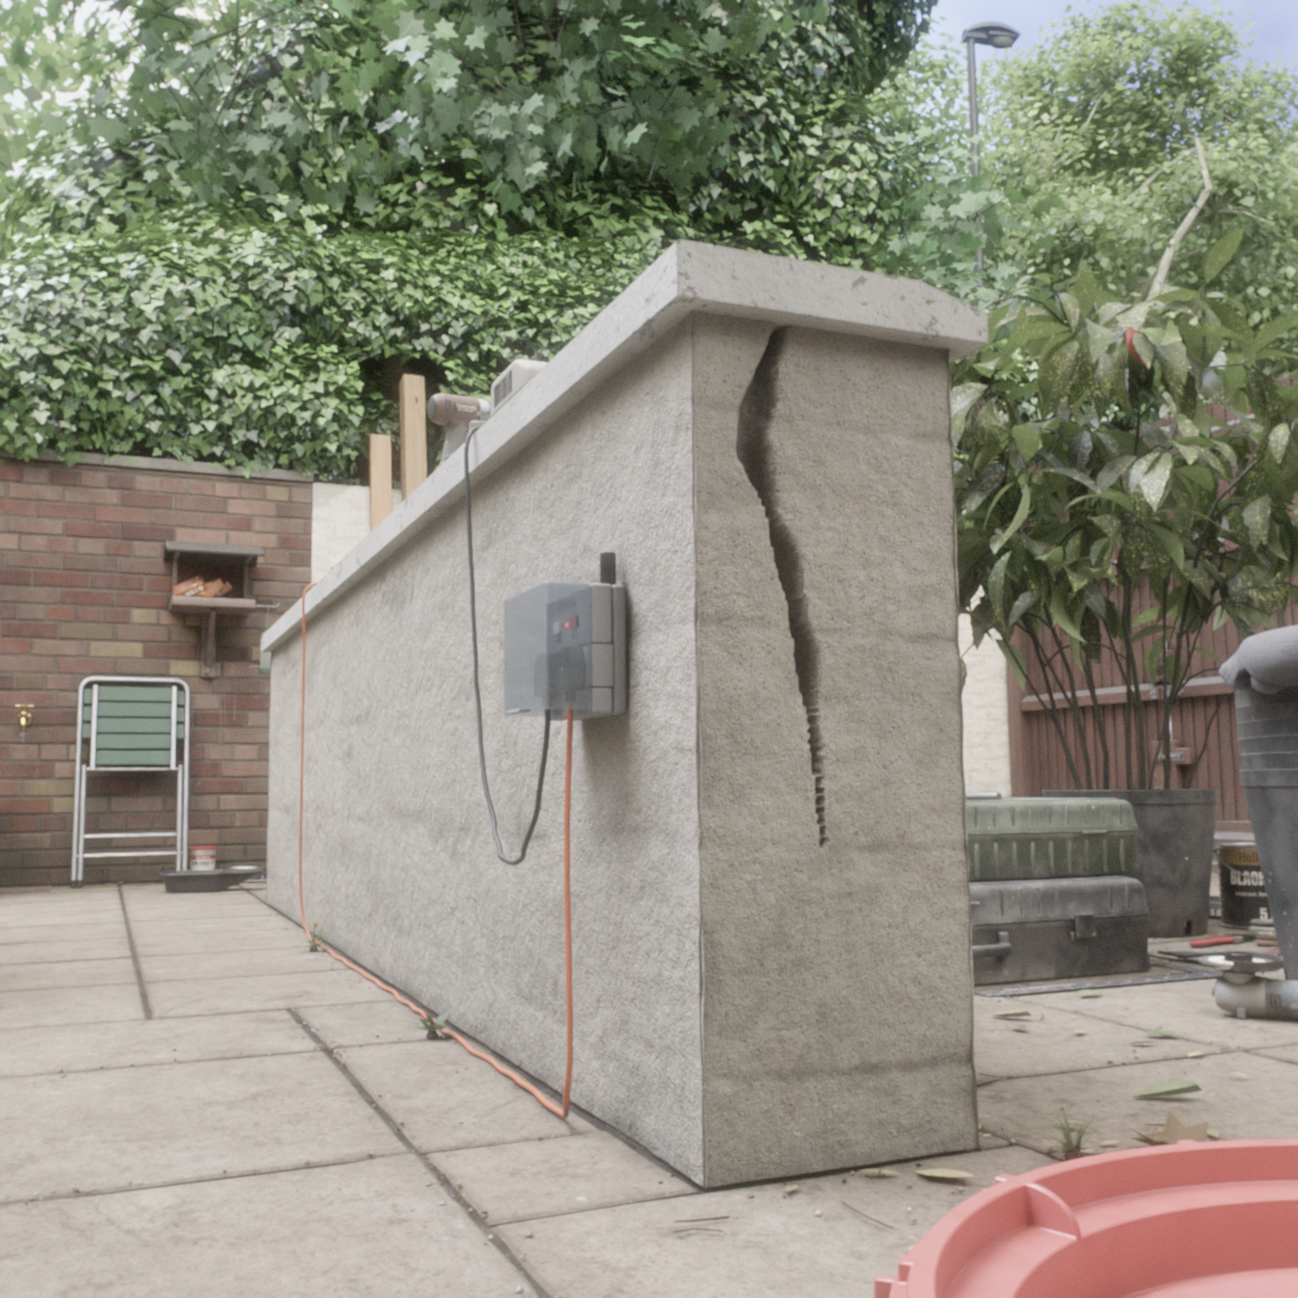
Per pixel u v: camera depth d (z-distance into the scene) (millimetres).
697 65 8113
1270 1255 406
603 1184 1272
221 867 5688
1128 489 3223
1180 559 3002
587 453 1630
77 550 5592
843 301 1386
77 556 5585
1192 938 3192
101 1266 1071
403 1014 2249
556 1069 1664
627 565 1496
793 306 1360
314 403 5893
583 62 7123
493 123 7111
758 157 8091
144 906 4408
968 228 8467
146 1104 1617
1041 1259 358
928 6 9634
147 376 5667
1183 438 3486
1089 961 2591
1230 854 3421
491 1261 1067
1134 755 6618
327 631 3474
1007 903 2532
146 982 2659
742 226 8625
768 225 8192
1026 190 8529
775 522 1373
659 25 7285
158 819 5606
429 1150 1411
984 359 3549
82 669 5549
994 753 7416
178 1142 1444
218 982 2638
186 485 5800
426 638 2408
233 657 5800
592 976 1558
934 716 1419
